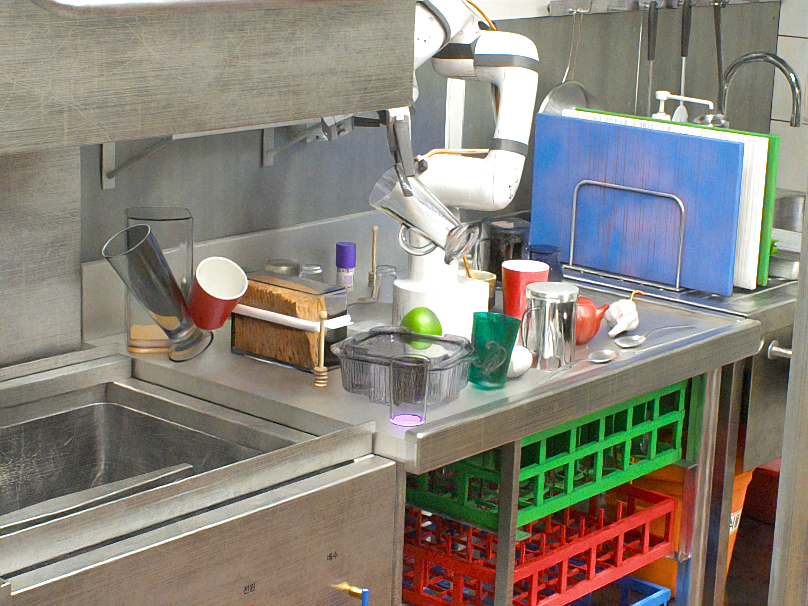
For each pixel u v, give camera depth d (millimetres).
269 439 2474
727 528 3238
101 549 2036
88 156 2742
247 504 2195
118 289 2810
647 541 3049
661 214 3285
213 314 2665
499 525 2685
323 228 3150
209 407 2571
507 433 2500
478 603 2837
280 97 2072
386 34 2193
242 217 3022
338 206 3202
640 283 3318
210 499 2179
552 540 3810
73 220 2631
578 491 2848
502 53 2737
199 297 2648
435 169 2769
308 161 3120
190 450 2577
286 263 3014
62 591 1962
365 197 3254
